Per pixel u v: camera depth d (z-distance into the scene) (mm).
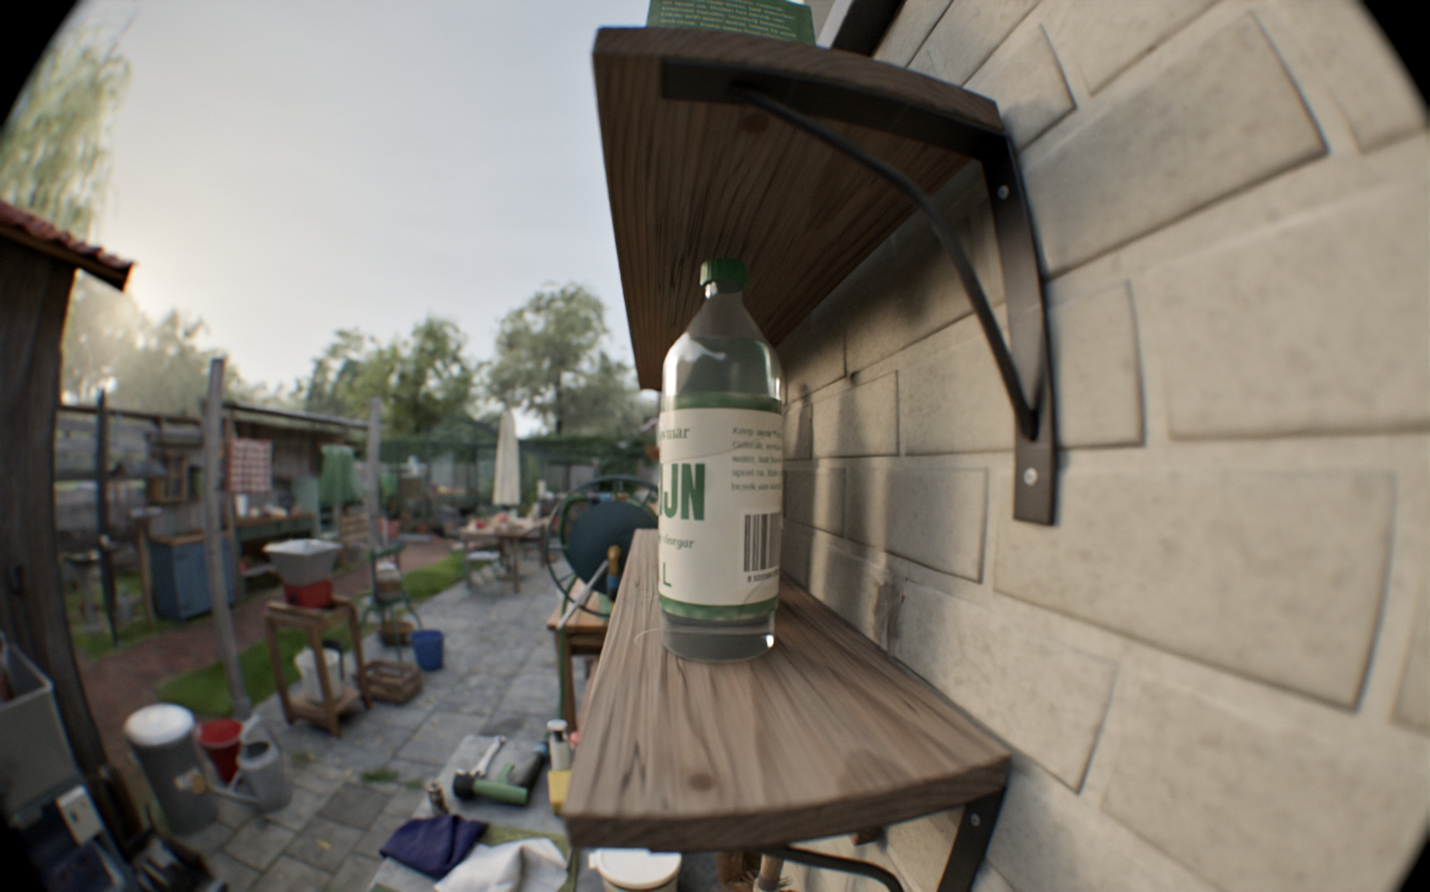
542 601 5245
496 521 6469
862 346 385
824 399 482
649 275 404
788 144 214
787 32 262
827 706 243
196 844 686
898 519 323
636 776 175
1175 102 80
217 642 2397
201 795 852
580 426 30250
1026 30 140
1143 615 123
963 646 236
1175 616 108
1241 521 86
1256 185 63
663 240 335
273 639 1808
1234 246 78
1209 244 89
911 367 307
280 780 1226
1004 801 176
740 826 155
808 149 217
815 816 159
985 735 193
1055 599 171
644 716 230
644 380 918
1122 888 91
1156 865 83
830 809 160
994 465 224
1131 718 120
